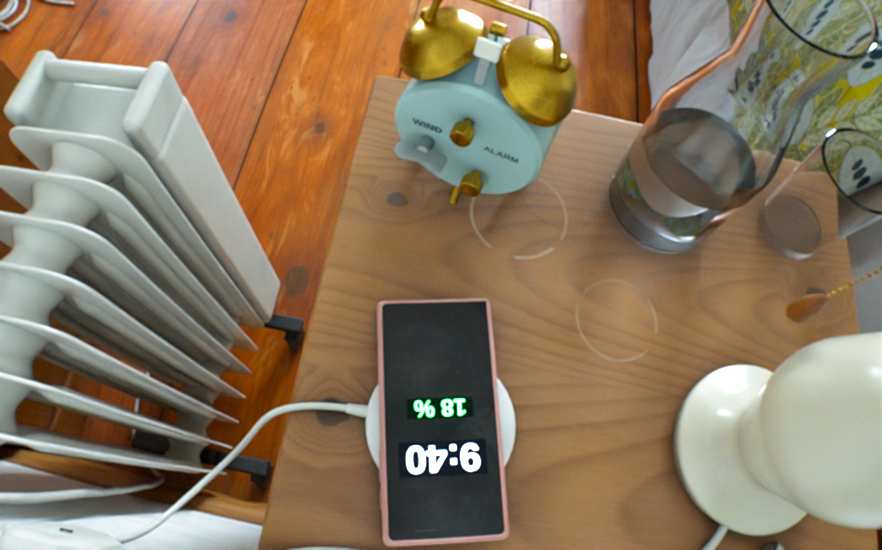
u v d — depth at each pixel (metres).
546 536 0.321
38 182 0.402
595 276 0.385
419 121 0.333
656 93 1.180
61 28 1.223
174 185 0.494
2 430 0.354
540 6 1.335
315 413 0.338
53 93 0.446
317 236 1.062
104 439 0.897
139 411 0.919
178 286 0.591
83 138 0.407
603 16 1.341
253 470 0.827
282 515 0.315
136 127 0.411
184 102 0.478
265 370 0.963
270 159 1.117
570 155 0.420
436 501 0.307
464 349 0.340
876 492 0.207
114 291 0.515
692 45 0.994
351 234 0.383
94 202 0.426
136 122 0.410
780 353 0.373
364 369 0.350
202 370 0.642
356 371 0.349
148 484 0.611
